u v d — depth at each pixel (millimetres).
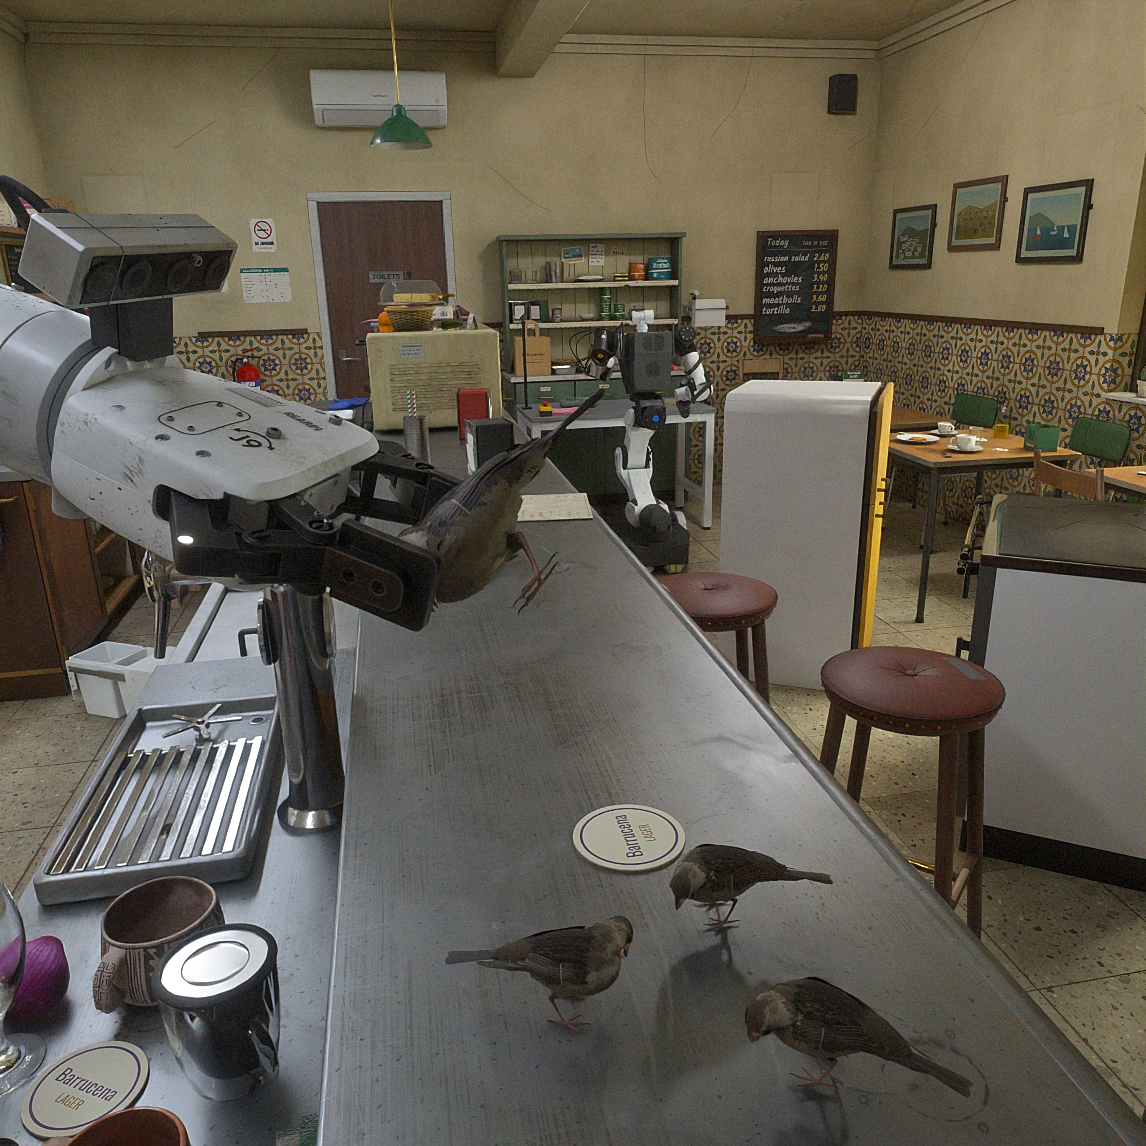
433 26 5503
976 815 1971
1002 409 4309
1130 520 2518
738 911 682
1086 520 2528
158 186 5615
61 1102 744
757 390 3392
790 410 3229
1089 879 2396
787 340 6549
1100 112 4373
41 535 3421
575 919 678
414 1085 542
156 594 1014
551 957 571
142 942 904
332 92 5462
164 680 1539
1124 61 4210
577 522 1755
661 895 702
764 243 6399
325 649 1075
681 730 953
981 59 5190
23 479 3334
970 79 5299
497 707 1013
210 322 5903
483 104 5818
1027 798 2401
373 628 1249
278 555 334
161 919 917
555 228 6129
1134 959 2121
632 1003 599
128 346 373
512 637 1207
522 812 814
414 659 1145
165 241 365
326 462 375
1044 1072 541
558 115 5920
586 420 5330
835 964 628
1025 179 4917
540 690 1052
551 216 6101
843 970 623
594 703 1017
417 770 887
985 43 5145
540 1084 541
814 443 3231
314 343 6062
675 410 5423
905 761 2990
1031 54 4796
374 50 5612
